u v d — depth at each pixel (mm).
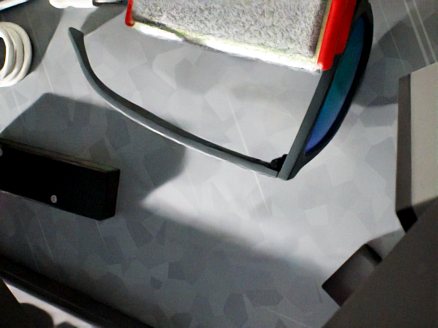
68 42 346
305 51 245
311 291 312
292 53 248
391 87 291
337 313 55
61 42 348
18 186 352
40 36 352
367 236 301
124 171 342
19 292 345
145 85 333
